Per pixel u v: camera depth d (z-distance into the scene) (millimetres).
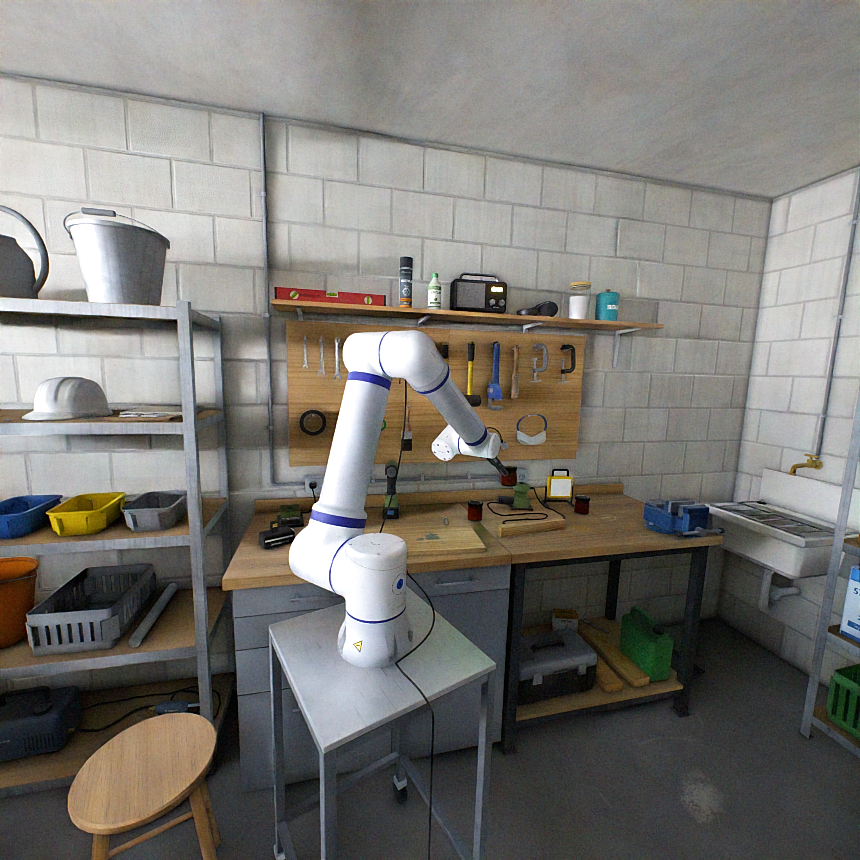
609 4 1175
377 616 1025
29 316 1619
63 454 1732
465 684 1003
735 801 1558
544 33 1281
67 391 1417
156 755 1092
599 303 2065
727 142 1841
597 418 2327
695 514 1687
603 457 2373
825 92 1506
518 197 2039
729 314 2442
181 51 1393
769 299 2425
